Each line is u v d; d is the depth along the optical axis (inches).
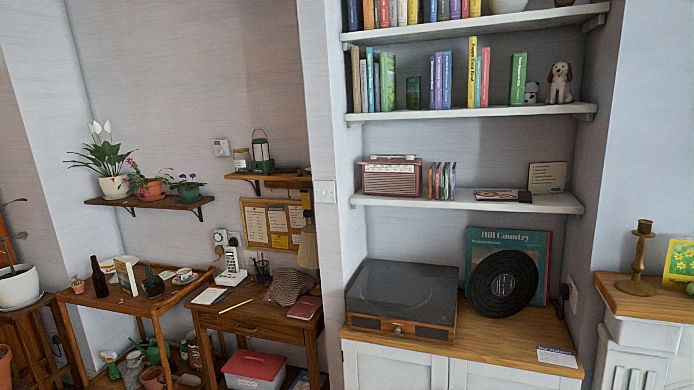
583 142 50.29
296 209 73.31
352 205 60.42
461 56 56.52
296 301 68.58
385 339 54.15
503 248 61.17
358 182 63.95
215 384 76.27
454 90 58.18
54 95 77.40
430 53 57.83
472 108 50.19
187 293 76.35
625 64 38.89
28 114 73.03
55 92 77.57
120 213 90.91
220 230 79.71
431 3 48.10
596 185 44.33
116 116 82.64
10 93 71.20
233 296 71.65
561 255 59.76
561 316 55.15
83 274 84.52
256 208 76.44
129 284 75.52
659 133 39.57
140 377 80.19
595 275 44.72
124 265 74.45
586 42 50.61
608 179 42.32
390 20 50.43
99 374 86.95
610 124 40.79
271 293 70.80
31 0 72.83
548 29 51.96
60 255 80.25
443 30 48.51
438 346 51.99
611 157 41.62
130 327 96.78
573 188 54.46
